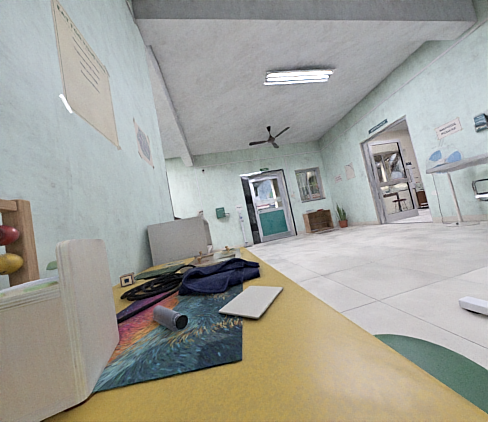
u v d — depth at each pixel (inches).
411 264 59.62
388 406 3.67
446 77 104.54
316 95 141.54
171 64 93.30
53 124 18.98
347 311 40.40
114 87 35.56
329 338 5.92
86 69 26.96
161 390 5.18
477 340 26.66
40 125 17.40
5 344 4.79
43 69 19.04
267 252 136.77
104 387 5.66
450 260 56.64
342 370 4.68
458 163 29.43
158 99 98.78
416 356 14.52
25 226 10.06
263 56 99.12
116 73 37.83
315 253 102.38
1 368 4.71
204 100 123.13
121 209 29.42
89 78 27.30
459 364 13.19
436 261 58.02
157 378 5.63
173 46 84.80
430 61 110.11
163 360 6.39
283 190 222.52
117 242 26.52
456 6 88.18
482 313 30.98
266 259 112.49
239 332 7.16
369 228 155.00
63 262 5.48
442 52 104.23
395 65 126.02
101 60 32.30
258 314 8.03
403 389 3.93
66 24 24.26
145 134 49.61
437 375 12.73
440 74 106.80
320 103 153.17
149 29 65.81
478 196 85.13
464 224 97.41
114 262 24.90
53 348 5.15
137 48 58.37
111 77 35.07
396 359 4.68
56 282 5.71
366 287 49.89
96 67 30.00
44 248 15.51
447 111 106.82
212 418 4.12
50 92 19.39
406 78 124.00
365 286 50.60
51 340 5.15
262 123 166.29
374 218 170.28
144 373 5.93
